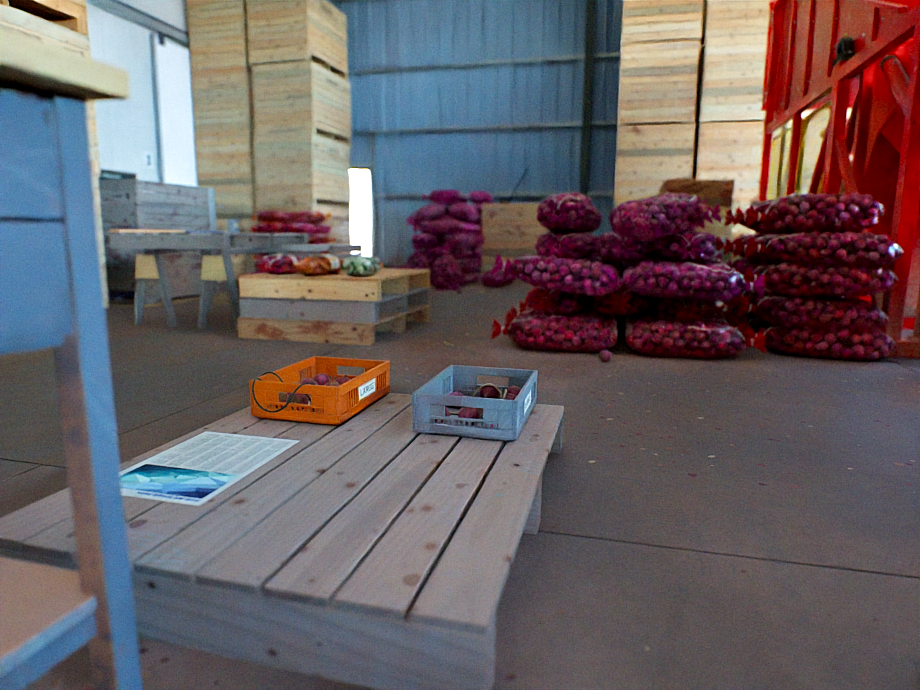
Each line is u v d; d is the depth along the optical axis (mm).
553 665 985
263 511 1217
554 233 4099
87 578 808
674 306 3796
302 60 10509
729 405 2544
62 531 1123
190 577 990
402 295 4357
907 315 4837
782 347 3629
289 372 2014
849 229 3597
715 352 3440
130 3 9846
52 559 1064
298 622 945
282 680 946
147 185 6078
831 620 1102
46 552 1065
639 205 3595
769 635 1060
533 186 12018
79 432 769
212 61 10979
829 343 3486
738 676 959
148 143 10410
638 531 1442
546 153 11848
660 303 3882
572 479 1752
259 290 4035
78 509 791
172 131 10813
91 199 751
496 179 12212
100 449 784
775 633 1065
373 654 918
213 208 7080
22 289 671
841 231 3627
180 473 1403
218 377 2981
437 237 8500
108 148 9599
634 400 2614
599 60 11324
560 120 11679
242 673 960
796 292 3530
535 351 3729
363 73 12527
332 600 942
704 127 9379
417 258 7956
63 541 1086
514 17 11611
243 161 11144
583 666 983
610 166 11582
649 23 9310
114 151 9718
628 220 3594
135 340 4013
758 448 2020
